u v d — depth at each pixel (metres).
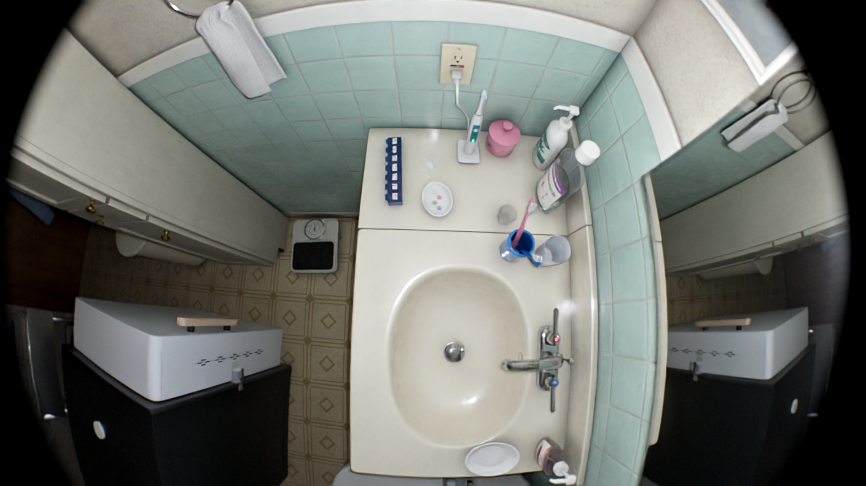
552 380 0.586
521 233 0.611
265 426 1.041
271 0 0.349
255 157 0.902
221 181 0.947
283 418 1.222
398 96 0.640
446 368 0.774
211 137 0.747
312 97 0.630
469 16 0.405
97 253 1.534
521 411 0.619
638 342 0.422
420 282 0.693
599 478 0.437
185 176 0.746
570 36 0.412
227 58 0.400
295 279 1.504
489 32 0.441
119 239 0.978
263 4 0.354
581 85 0.541
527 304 0.671
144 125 0.529
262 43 0.424
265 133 0.765
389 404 0.625
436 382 0.763
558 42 0.437
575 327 0.636
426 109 0.688
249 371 0.999
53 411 0.566
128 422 0.441
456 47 0.479
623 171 0.482
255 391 0.985
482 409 0.717
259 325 1.251
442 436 0.639
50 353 0.701
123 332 0.529
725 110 0.221
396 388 0.671
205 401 0.679
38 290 0.944
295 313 1.467
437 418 0.707
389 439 0.607
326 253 1.479
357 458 0.595
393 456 0.598
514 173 0.739
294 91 0.601
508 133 0.679
